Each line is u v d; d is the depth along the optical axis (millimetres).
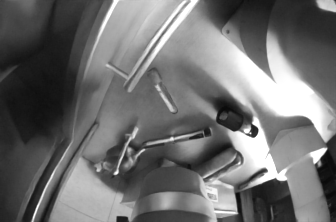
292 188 175
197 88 206
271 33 79
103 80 160
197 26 150
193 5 88
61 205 270
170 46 172
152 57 121
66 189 318
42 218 95
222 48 163
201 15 141
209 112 232
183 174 134
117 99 239
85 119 180
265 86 184
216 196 340
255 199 815
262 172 344
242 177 381
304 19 51
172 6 138
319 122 204
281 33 76
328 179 1167
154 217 71
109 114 266
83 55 84
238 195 838
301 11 53
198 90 208
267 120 225
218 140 274
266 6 74
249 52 137
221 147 288
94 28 71
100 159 413
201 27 150
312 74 58
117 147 289
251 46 120
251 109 215
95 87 143
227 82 192
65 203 284
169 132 275
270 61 94
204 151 303
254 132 216
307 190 134
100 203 364
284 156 216
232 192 393
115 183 451
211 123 247
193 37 160
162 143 273
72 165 199
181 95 218
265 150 283
